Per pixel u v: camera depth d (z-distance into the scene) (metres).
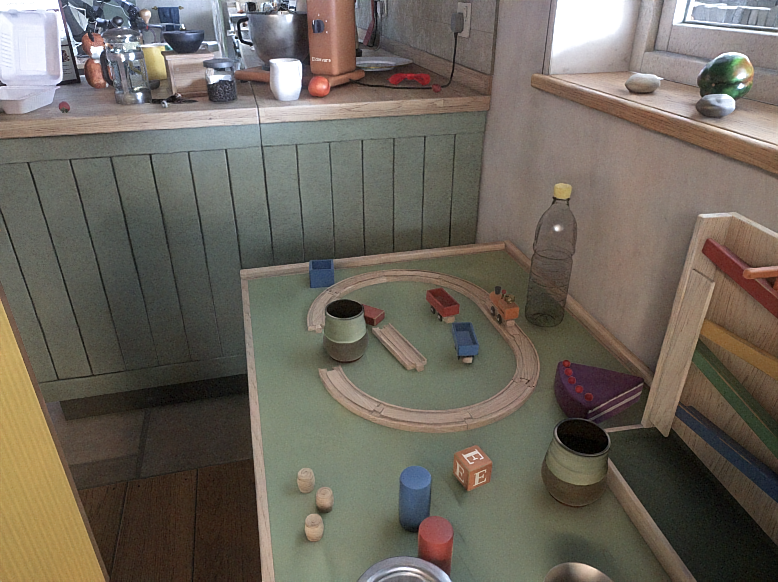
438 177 1.618
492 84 1.516
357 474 0.826
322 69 1.610
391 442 0.882
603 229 1.117
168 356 1.672
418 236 1.690
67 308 1.531
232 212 1.520
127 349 1.629
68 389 1.637
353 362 1.065
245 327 1.174
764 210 0.763
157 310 1.597
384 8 2.361
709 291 0.706
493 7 1.430
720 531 0.730
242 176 1.482
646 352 1.035
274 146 1.467
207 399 1.840
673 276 0.945
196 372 1.714
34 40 1.478
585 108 1.126
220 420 1.752
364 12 2.751
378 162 1.555
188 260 1.552
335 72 1.601
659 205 0.957
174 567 1.317
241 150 1.451
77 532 0.634
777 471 0.673
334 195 1.568
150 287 1.561
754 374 0.694
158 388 1.779
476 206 1.691
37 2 1.574
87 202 1.419
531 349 1.084
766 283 0.635
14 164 1.340
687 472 0.817
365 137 1.509
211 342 1.685
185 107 1.396
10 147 1.317
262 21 1.599
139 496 1.497
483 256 1.464
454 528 0.745
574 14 1.203
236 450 1.641
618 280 1.090
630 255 1.046
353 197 1.584
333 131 1.481
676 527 0.736
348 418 0.931
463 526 0.748
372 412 0.931
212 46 3.990
